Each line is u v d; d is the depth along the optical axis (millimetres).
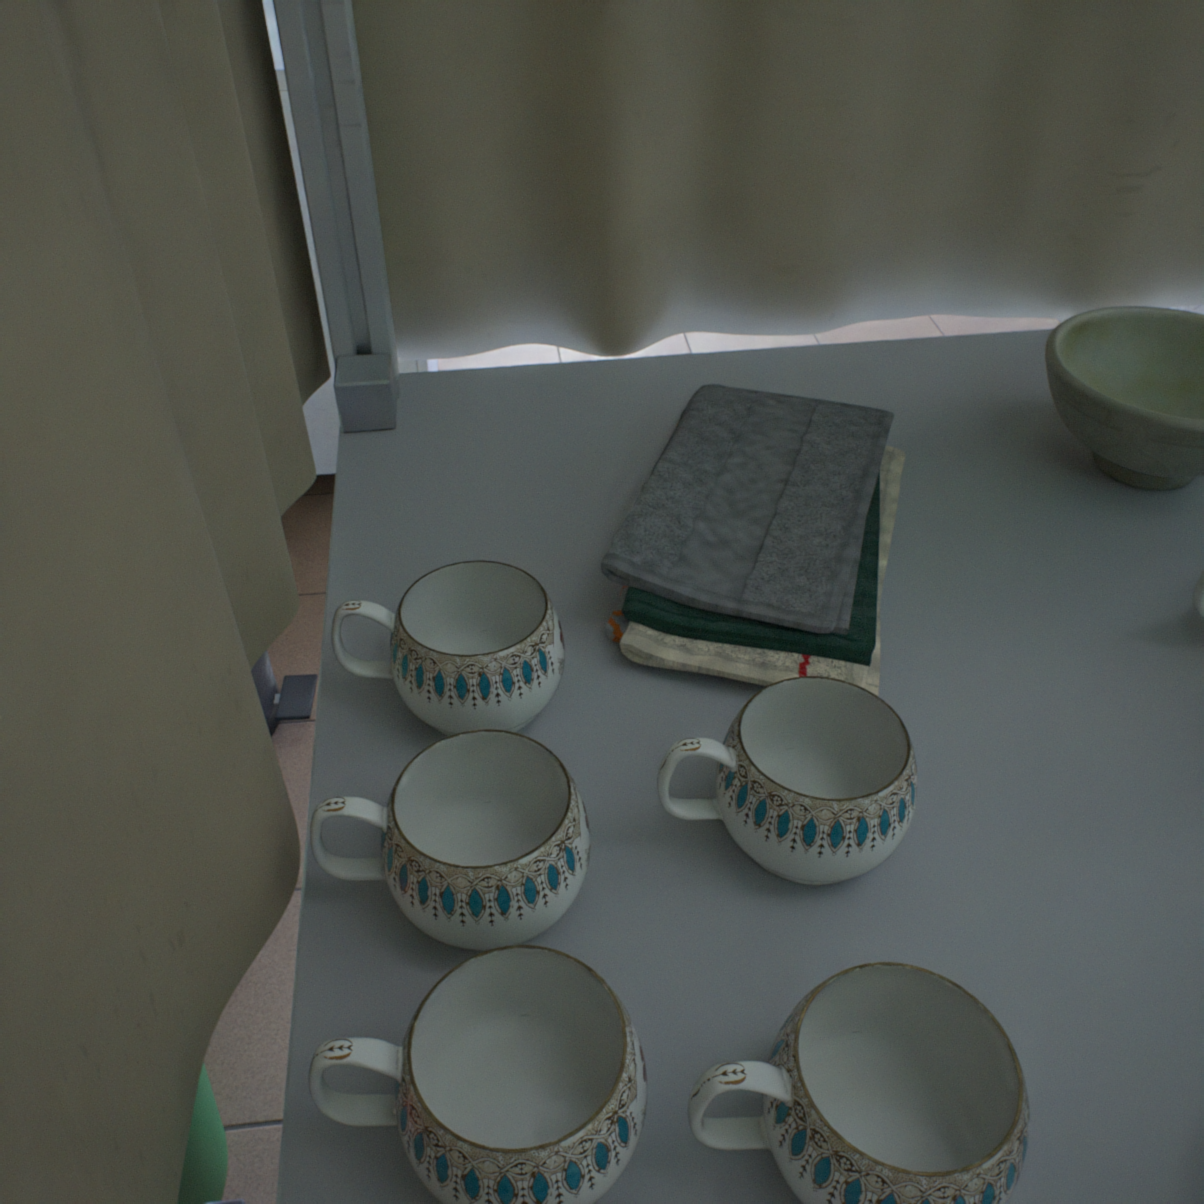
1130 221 806
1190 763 505
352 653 565
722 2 692
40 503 271
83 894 297
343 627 581
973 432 727
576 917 444
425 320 788
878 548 594
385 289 716
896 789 424
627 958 430
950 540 636
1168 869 461
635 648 542
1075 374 700
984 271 834
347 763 508
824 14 695
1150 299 859
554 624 506
